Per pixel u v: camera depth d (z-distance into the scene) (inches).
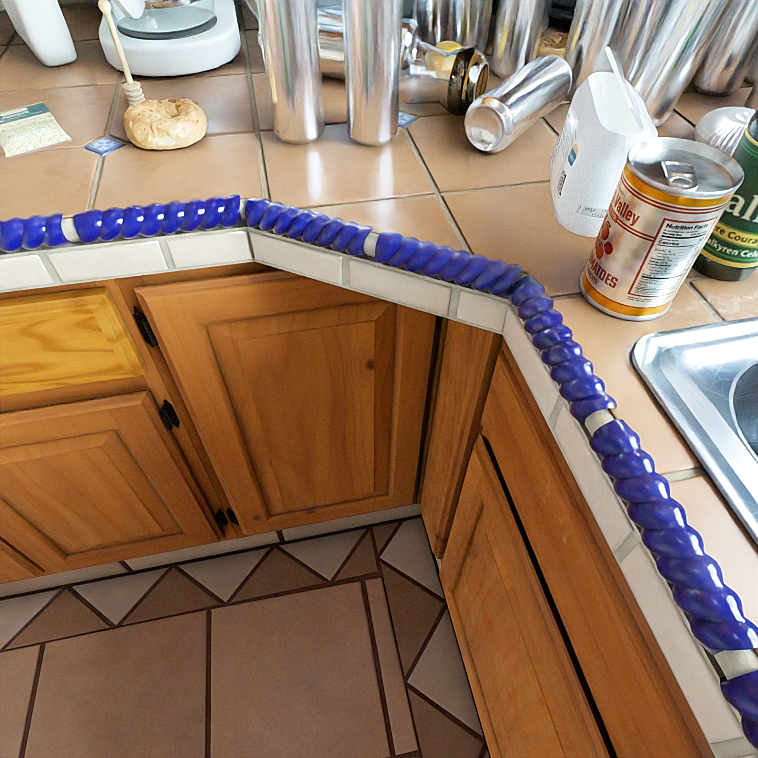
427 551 48.87
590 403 14.34
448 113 25.49
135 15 25.26
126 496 35.54
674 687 14.07
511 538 24.15
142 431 30.74
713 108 25.91
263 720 40.40
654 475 12.90
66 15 33.80
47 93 26.50
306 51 20.50
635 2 24.95
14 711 40.65
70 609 45.41
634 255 14.85
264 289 24.80
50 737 39.61
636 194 13.94
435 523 39.80
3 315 23.09
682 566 11.59
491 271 17.87
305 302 25.92
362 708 40.94
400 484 42.32
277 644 43.78
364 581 47.18
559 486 18.32
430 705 41.10
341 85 27.33
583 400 14.53
